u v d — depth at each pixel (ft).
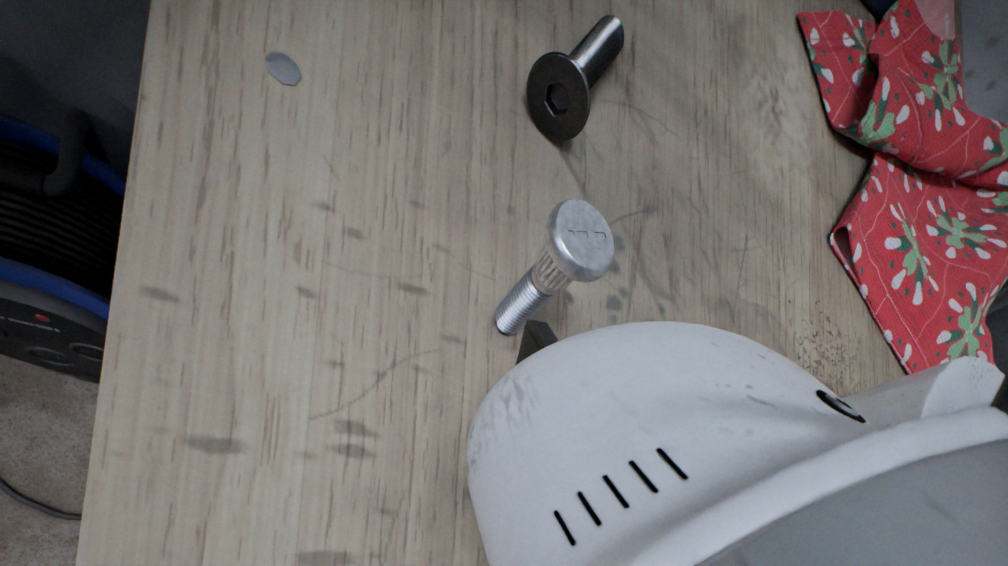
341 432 0.462
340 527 0.457
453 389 0.521
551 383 0.234
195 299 0.412
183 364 0.405
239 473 0.419
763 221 0.810
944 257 1.064
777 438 0.190
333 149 0.475
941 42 1.065
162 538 0.391
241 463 0.421
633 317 0.654
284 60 0.457
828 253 0.902
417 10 0.527
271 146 0.448
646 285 0.670
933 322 1.008
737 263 0.770
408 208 0.509
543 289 0.471
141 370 0.391
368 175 0.490
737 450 0.184
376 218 0.491
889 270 0.954
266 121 0.447
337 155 0.476
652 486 0.178
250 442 0.425
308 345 0.453
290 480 0.439
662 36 0.716
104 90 1.900
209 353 0.414
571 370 0.235
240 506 0.418
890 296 0.969
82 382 2.551
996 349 4.825
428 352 0.510
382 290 0.490
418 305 0.508
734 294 0.761
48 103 1.960
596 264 0.424
